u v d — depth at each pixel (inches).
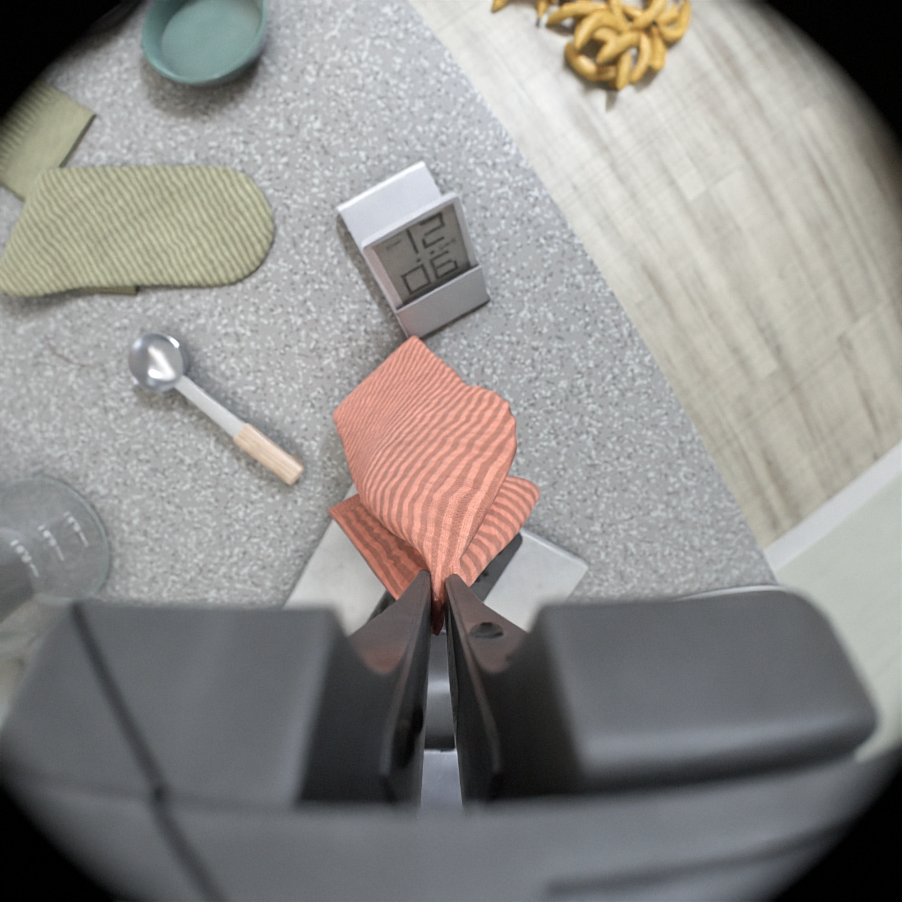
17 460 13.93
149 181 12.03
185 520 14.64
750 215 46.38
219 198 12.34
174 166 12.12
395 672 2.38
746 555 15.82
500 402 7.90
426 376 10.48
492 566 14.40
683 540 15.55
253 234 12.61
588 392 14.25
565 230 13.13
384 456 7.72
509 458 6.63
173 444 14.06
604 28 41.57
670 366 49.82
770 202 46.11
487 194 12.83
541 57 42.15
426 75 12.00
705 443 52.01
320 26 11.54
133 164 12.14
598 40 39.82
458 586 4.54
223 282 12.91
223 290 13.10
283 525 14.81
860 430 52.56
